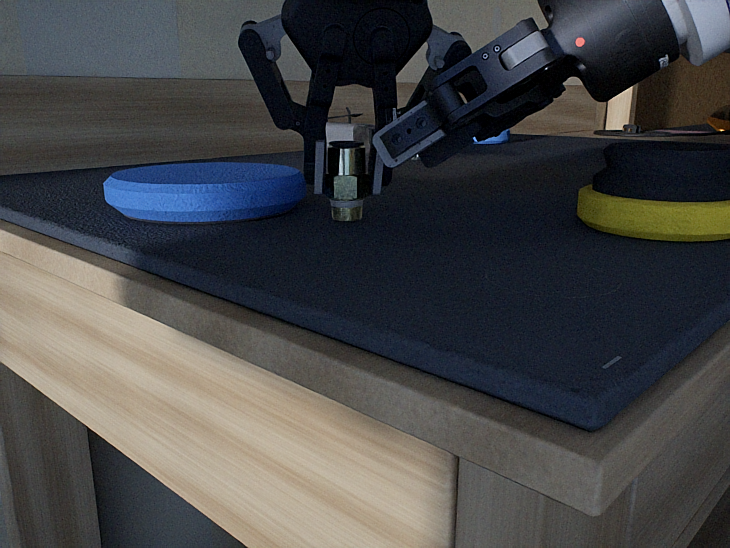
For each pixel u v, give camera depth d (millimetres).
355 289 284
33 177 645
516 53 317
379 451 277
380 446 276
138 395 430
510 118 412
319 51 363
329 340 258
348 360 239
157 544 932
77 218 440
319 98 373
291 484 328
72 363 499
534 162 793
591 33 334
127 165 752
